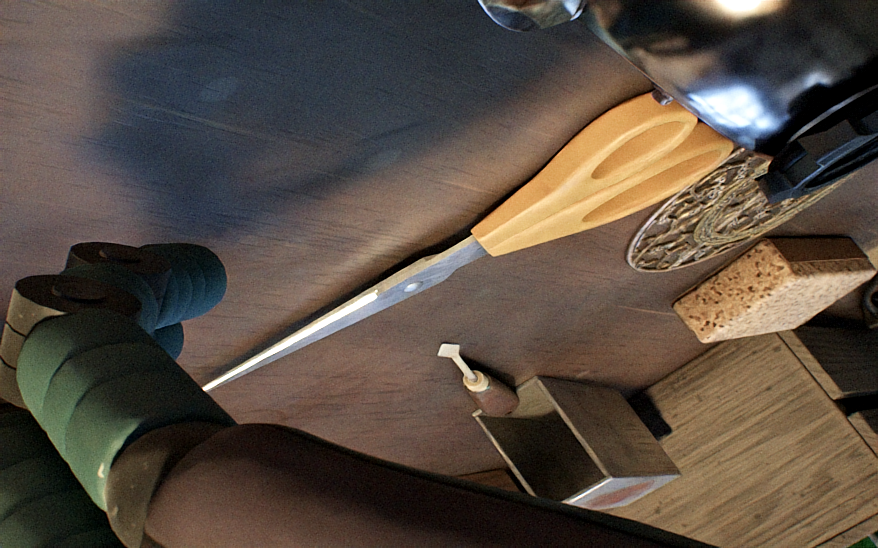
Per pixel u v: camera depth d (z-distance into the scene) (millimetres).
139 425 111
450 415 632
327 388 502
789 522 752
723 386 780
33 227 290
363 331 461
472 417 658
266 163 315
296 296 402
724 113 211
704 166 437
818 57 201
